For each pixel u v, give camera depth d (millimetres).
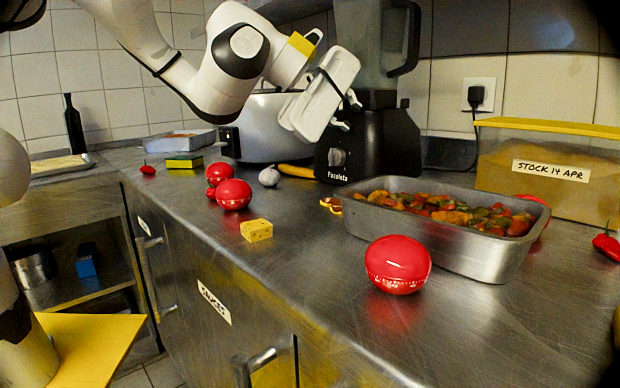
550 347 232
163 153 1286
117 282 1157
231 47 453
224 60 452
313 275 363
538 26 606
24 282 1082
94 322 561
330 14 1044
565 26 563
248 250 429
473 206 443
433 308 297
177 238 626
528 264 358
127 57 1522
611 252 342
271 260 401
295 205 600
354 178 644
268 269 380
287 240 455
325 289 336
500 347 241
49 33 1269
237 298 449
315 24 1108
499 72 699
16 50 1195
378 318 288
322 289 336
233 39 457
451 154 827
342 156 645
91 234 1584
